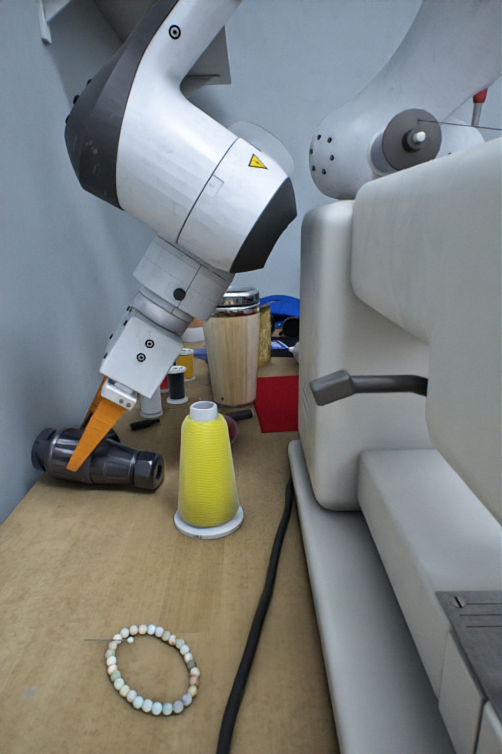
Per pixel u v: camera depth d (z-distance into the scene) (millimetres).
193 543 421
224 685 291
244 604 352
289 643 319
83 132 340
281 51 1403
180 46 338
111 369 448
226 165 352
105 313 870
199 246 381
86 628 335
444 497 312
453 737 208
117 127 338
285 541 421
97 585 375
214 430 413
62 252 674
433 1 488
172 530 440
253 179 356
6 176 521
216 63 1176
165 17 328
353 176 546
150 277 458
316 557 355
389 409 369
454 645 207
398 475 340
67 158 700
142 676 298
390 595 316
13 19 545
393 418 371
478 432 150
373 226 275
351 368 359
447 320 172
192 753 254
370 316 348
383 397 366
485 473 146
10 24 537
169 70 346
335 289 345
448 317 171
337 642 282
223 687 290
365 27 1385
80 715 275
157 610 349
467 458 158
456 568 248
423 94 513
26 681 297
